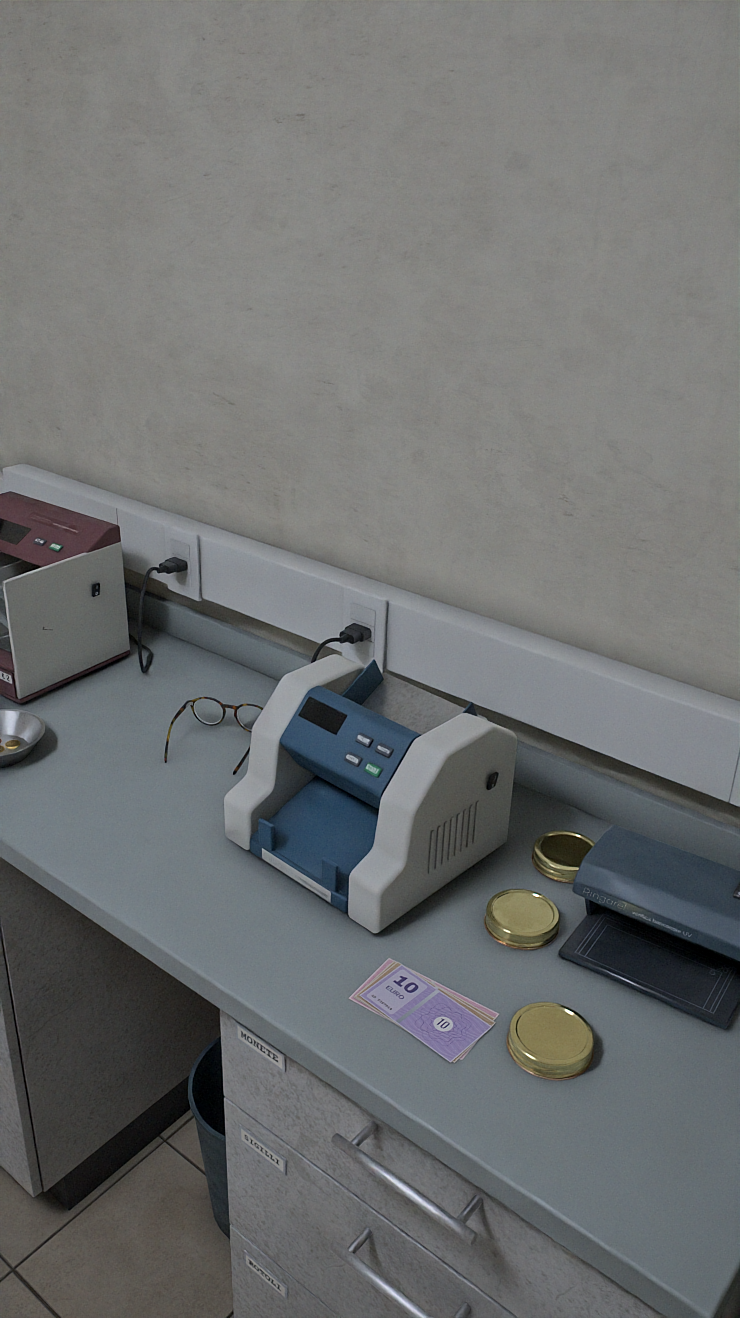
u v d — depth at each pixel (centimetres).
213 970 115.9
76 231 173.9
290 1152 119.9
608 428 125.7
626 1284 88.1
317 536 162.2
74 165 169.0
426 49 124.3
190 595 177.4
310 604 160.9
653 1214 91.1
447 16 121.3
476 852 131.3
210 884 129.0
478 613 147.3
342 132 135.4
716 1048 108.0
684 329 116.1
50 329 186.9
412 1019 110.1
